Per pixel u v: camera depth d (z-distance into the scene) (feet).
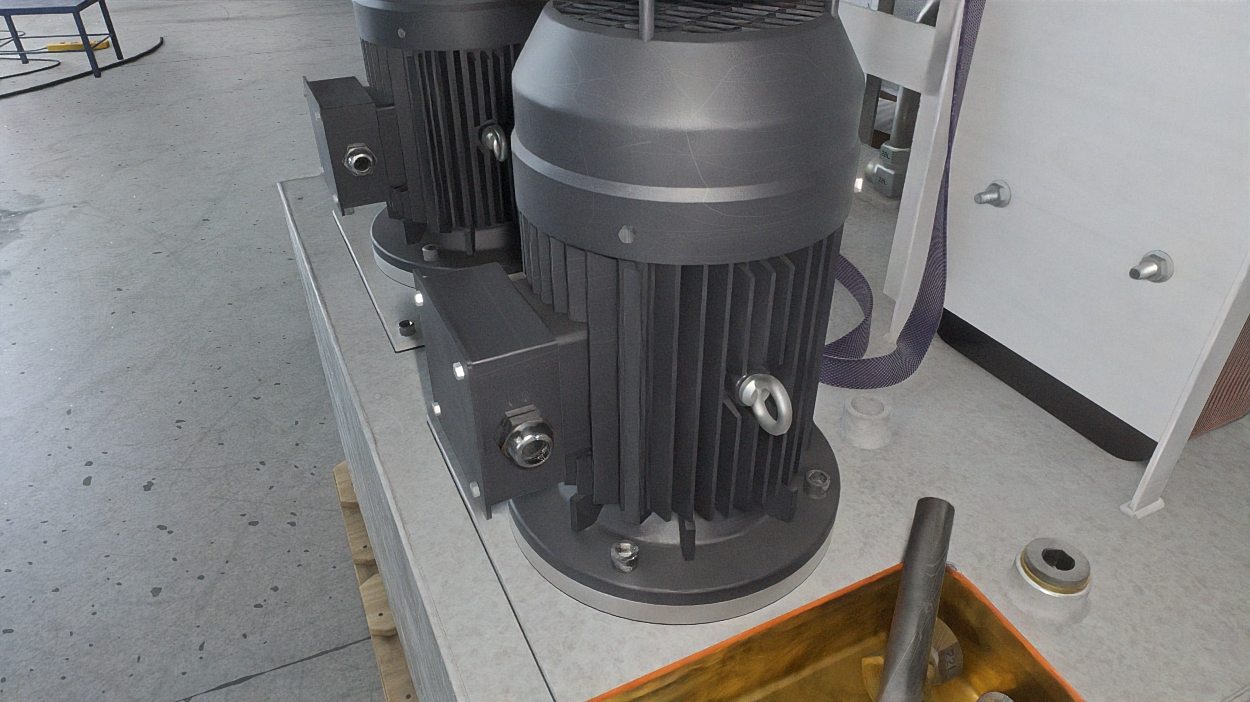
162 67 14.017
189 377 6.472
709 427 1.584
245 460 5.656
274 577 4.803
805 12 1.371
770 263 1.471
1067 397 2.264
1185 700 1.632
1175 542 1.979
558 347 1.480
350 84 2.803
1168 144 1.834
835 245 1.505
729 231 1.329
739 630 1.731
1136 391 2.052
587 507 1.787
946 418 2.377
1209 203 1.786
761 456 1.681
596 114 1.273
